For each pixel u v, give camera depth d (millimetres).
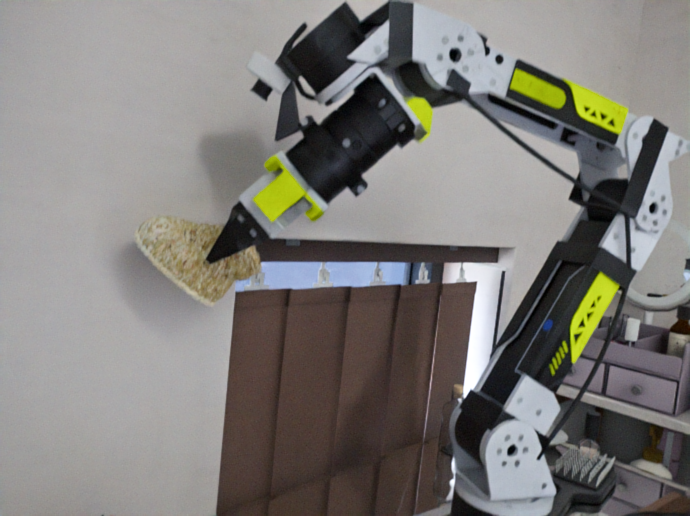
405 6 449
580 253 559
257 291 722
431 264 1140
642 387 1010
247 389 733
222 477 721
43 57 470
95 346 532
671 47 1278
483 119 927
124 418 562
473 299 1092
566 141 575
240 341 714
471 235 948
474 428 546
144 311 561
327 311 817
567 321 536
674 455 1189
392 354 940
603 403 1047
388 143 476
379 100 457
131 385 562
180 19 547
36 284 489
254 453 758
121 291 542
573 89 506
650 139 538
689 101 1253
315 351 810
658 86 1296
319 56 442
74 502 538
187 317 596
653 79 1303
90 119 502
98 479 551
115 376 549
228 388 709
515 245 1054
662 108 1290
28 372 494
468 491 554
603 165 597
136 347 560
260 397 753
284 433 783
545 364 534
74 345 518
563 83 504
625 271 542
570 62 1108
